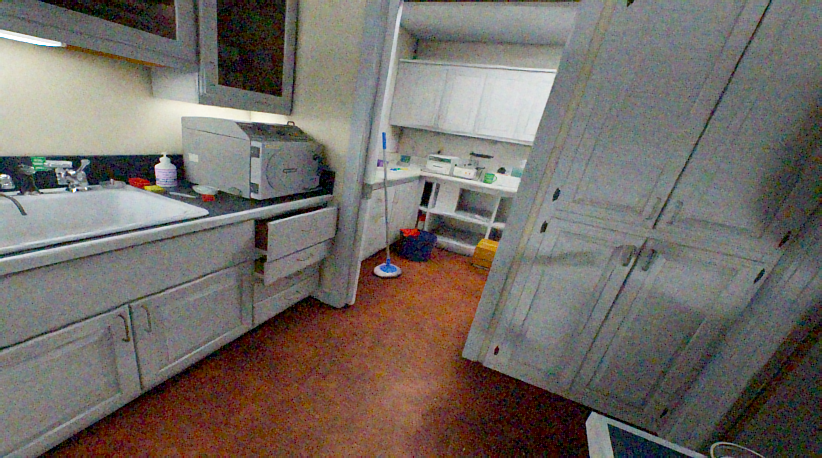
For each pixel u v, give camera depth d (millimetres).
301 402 1308
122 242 917
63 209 1139
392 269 2518
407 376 1528
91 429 1089
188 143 1492
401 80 3226
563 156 1270
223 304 1349
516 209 1398
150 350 1119
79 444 1039
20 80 1059
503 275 1502
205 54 1249
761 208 1061
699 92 1055
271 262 1433
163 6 1147
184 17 1146
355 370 1517
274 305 1659
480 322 1616
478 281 2660
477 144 3397
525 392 1538
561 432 1348
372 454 1144
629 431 512
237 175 1419
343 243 1832
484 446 1236
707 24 997
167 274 1086
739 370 1173
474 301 2324
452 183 3009
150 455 1037
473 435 1275
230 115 1762
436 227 3615
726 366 1186
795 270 1040
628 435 504
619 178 1197
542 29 2559
